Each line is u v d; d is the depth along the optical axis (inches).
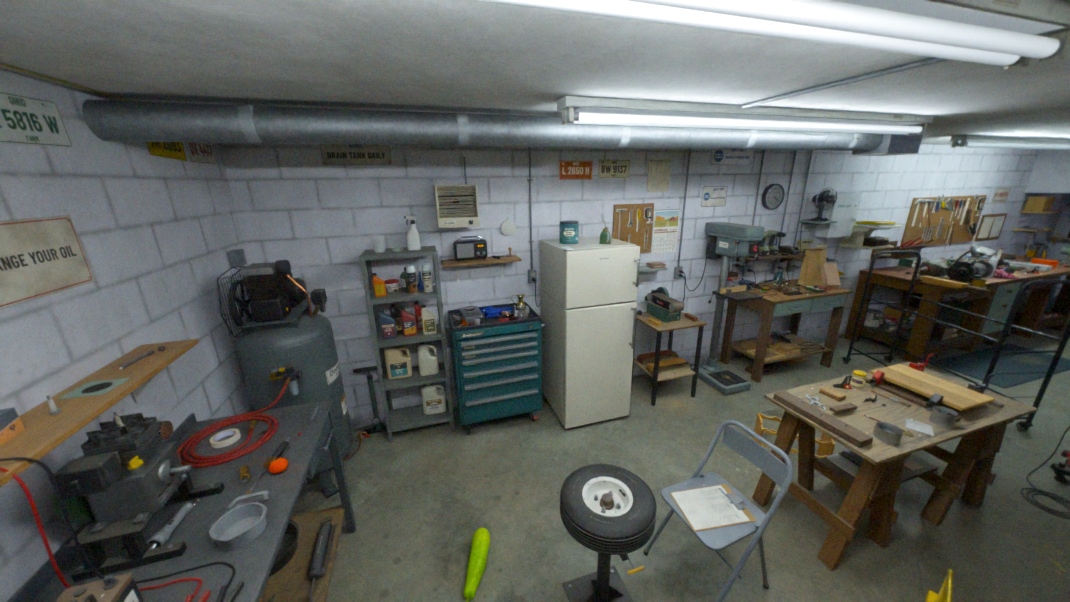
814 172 154.83
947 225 189.54
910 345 163.63
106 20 32.28
